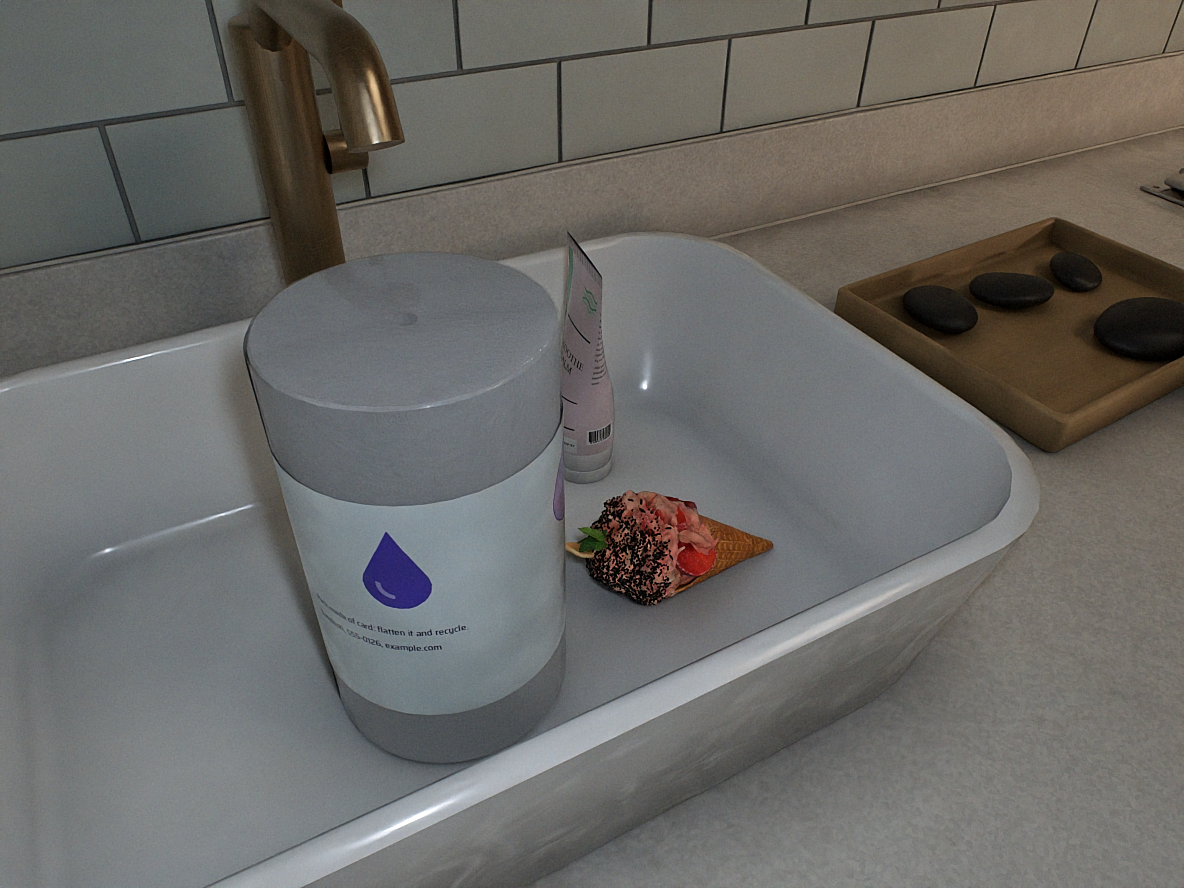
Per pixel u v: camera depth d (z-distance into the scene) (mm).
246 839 334
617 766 283
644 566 400
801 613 298
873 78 790
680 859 346
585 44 638
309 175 489
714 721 301
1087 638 436
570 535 468
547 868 328
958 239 798
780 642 287
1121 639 435
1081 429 550
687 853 348
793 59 736
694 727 294
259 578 441
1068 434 543
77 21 483
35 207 523
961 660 424
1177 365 586
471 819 251
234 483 468
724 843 351
